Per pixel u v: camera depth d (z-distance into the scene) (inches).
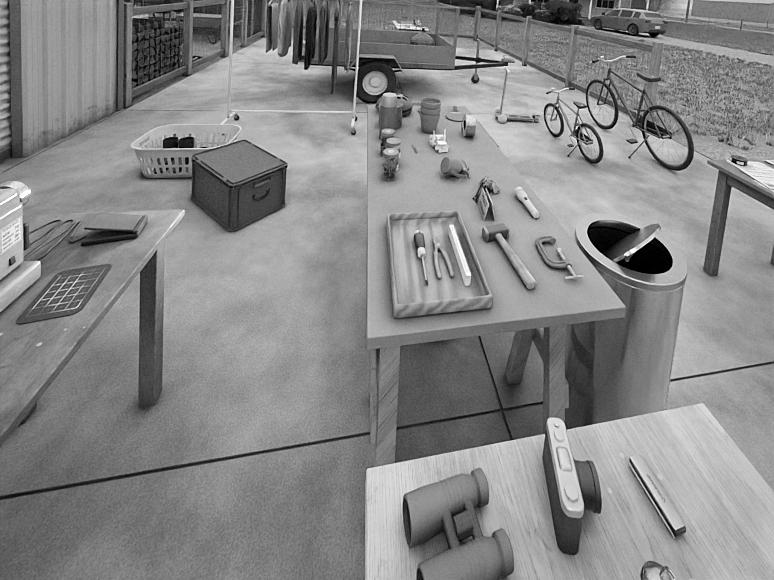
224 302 70.84
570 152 150.19
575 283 44.91
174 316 67.14
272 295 73.30
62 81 128.30
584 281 45.36
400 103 90.73
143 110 161.03
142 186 105.72
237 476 46.52
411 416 54.63
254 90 201.86
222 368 59.03
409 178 66.30
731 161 89.40
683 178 139.73
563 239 53.00
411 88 232.59
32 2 115.02
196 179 100.38
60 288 39.86
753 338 72.81
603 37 230.49
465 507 23.49
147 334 52.01
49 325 35.85
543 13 949.39
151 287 51.47
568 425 53.27
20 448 47.42
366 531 23.16
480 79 272.85
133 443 48.86
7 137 114.22
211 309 69.15
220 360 60.22
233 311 69.12
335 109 182.76
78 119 136.93
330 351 63.20
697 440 29.54
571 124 190.23
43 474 45.22
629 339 47.49
